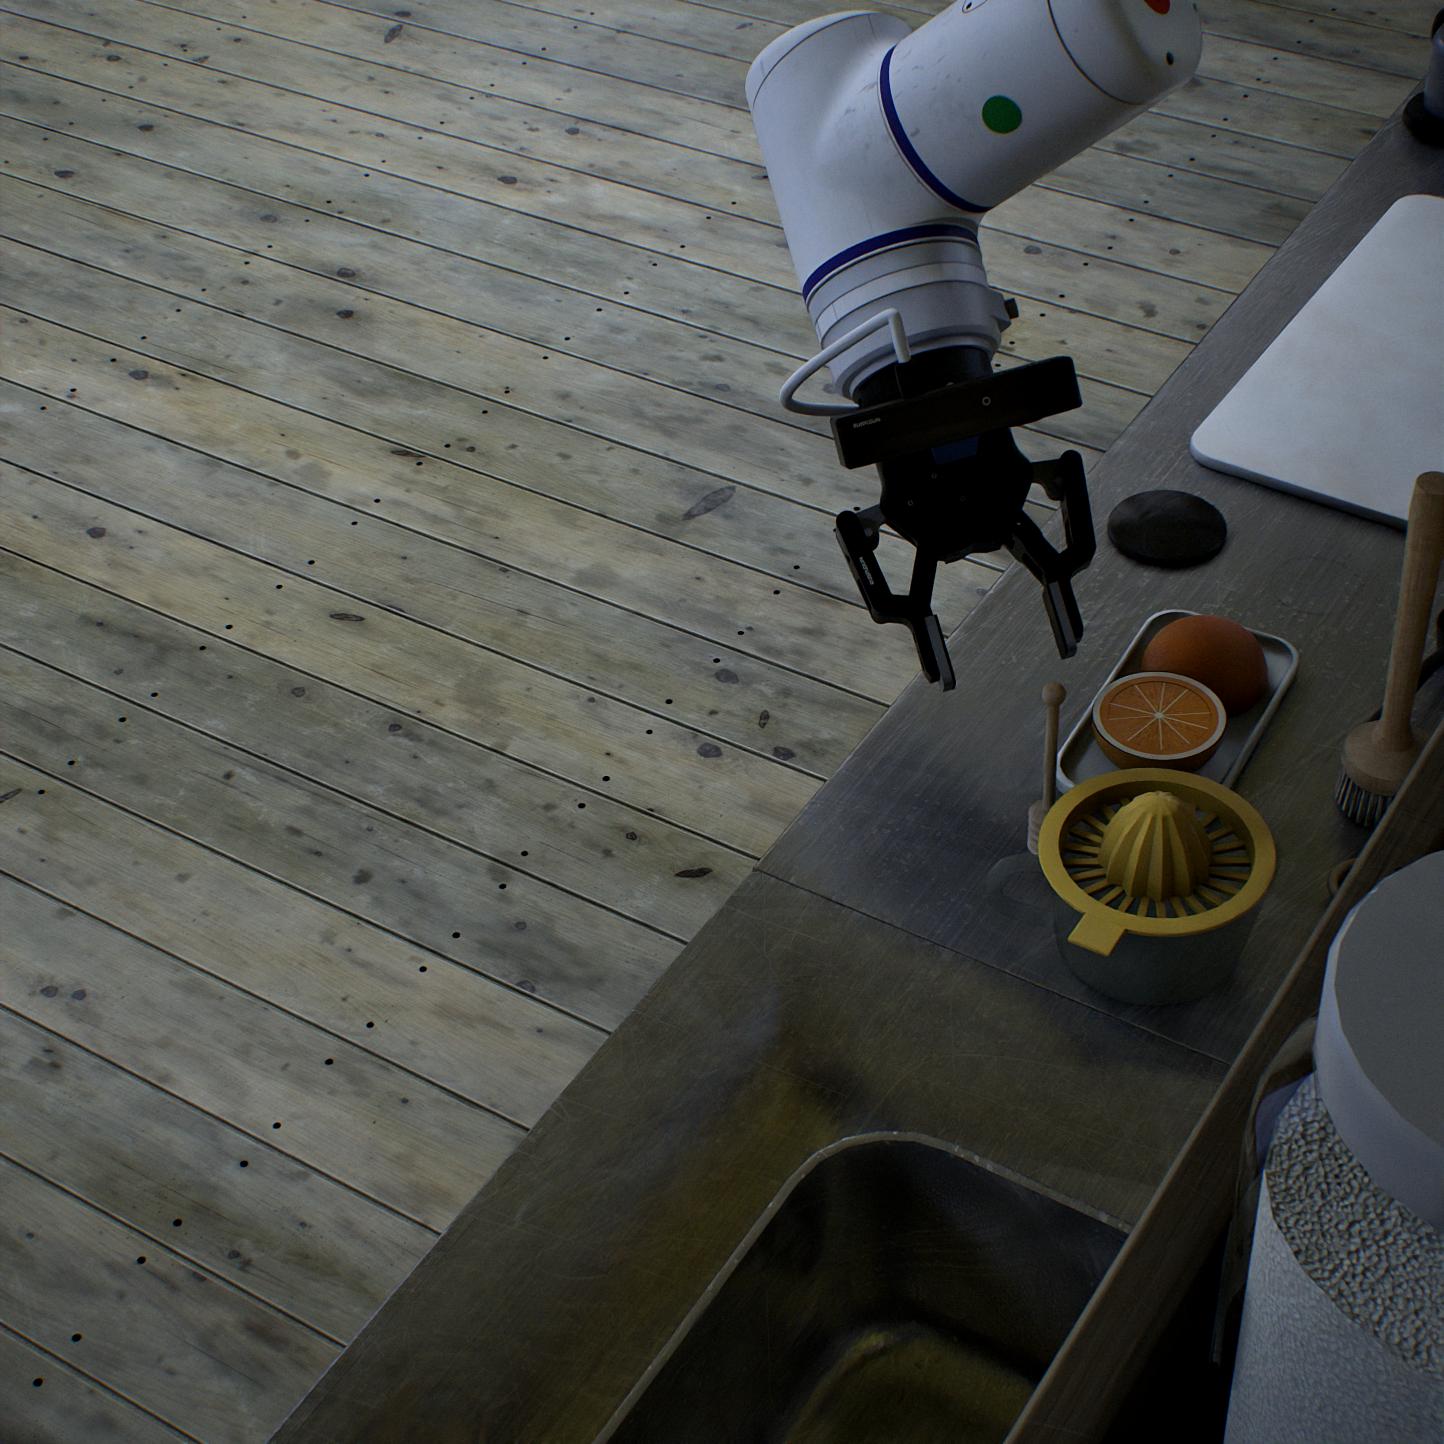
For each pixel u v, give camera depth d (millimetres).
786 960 1247
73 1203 2267
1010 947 1245
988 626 1436
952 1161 1152
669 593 2897
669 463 3095
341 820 2634
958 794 1331
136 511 3079
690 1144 1161
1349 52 3821
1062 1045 1195
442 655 2834
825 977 1237
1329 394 1579
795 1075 1190
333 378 3279
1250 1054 480
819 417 3153
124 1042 2412
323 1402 1066
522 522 3017
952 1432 1210
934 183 1278
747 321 3331
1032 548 1292
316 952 2490
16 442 3203
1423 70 3765
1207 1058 1185
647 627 2852
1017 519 1291
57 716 2786
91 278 3504
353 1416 1060
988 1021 1209
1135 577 1463
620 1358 1075
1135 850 1181
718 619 2857
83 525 3059
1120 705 1320
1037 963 1236
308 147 3761
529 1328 1089
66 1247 2230
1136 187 3546
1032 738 1361
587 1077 1195
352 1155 2293
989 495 1291
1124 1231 1112
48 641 2889
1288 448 1537
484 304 3398
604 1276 1108
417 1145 2298
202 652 2859
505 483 3088
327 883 2563
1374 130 3634
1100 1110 1164
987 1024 1208
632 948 2472
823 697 2744
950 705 1385
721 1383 1137
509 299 3405
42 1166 2301
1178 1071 1180
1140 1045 1193
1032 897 1270
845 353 1304
